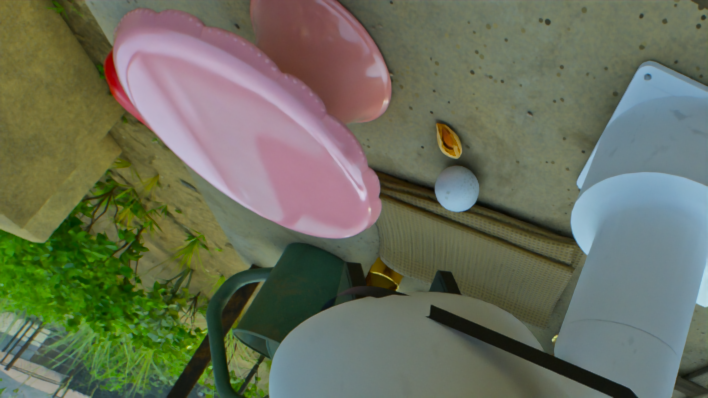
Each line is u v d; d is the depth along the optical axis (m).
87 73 1.898
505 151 0.436
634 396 0.100
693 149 0.305
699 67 0.310
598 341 0.288
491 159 0.451
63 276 2.694
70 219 2.622
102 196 2.834
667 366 0.288
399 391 0.095
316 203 0.399
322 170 0.353
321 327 0.107
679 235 0.311
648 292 0.294
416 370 0.098
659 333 0.288
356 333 0.104
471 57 0.362
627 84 0.337
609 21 0.305
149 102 0.355
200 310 5.131
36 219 2.203
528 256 0.532
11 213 1.850
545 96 0.370
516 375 0.108
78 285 3.076
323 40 0.366
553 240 0.503
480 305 0.122
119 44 0.311
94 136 2.039
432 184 0.517
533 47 0.338
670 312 0.295
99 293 3.082
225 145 0.370
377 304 0.110
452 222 0.530
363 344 0.102
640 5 0.291
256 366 5.926
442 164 0.482
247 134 0.346
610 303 0.296
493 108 0.397
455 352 0.104
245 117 0.329
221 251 3.274
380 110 0.437
